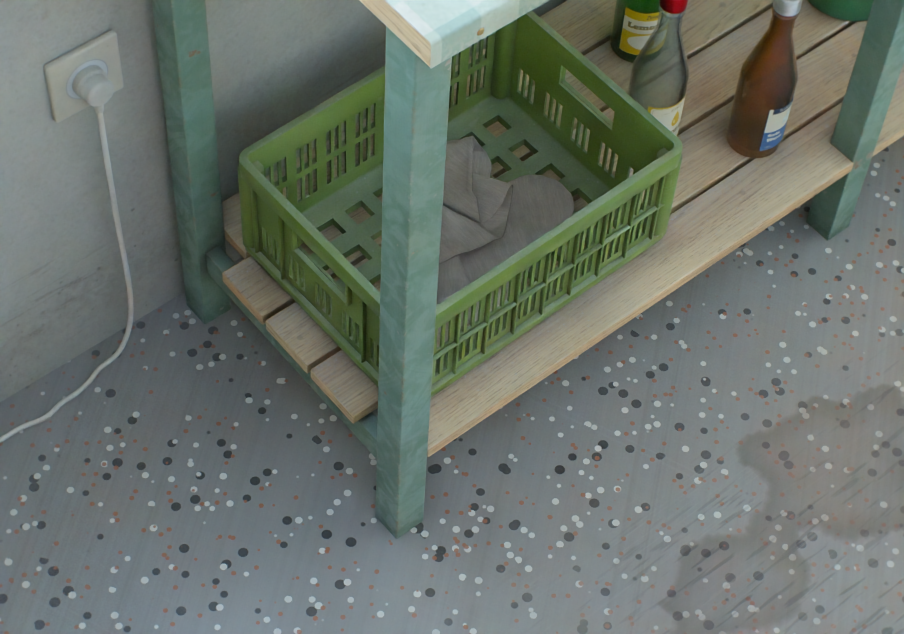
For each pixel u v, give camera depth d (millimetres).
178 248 2398
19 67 1990
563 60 2304
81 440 2345
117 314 2408
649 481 2346
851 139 2408
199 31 2045
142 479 2319
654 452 2369
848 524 2325
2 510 2288
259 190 2169
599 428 2385
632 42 2474
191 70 2080
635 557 2288
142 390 2388
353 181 2364
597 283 2311
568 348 2257
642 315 2481
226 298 2435
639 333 2466
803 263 2538
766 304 2499
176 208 2300
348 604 2239
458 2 1591
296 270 2235
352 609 2236
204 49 2070
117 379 2395
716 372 2438
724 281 2517
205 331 2440
